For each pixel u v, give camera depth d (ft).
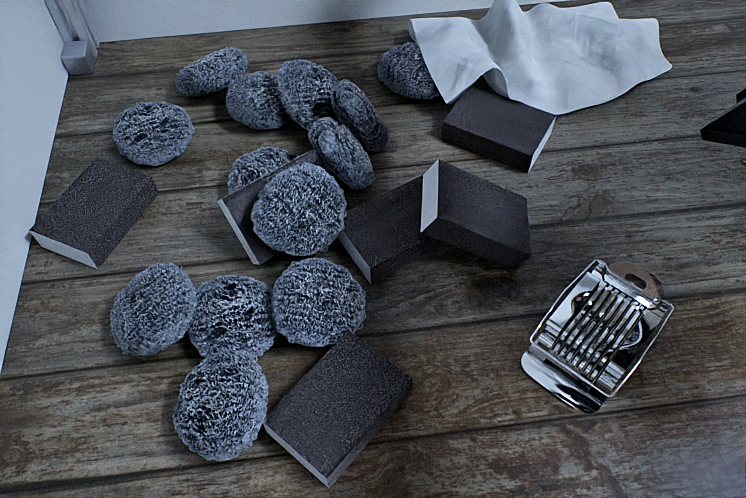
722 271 1.925
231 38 2.606
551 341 1.784
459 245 1.861
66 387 1.736
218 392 1.563
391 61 2.324
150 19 2.546
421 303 1.874
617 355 1.687
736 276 1.914
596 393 1.704
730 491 1.557
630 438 1.636
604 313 1.847
